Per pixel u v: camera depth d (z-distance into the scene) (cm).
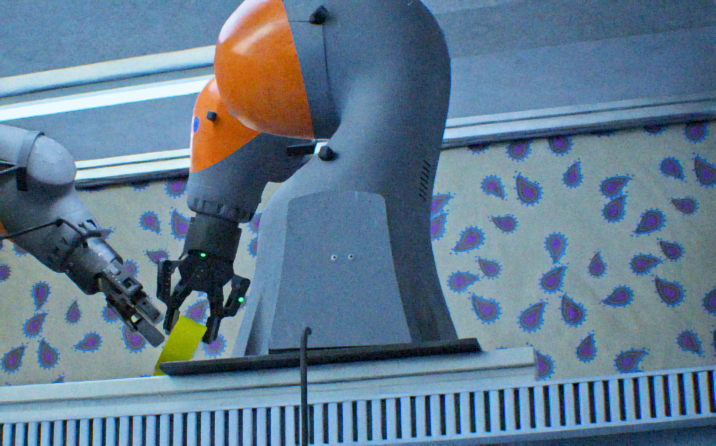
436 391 125.7
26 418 135.4
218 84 157.0
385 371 132.1
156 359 279.6
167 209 289.9
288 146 210.4
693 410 119.0
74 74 441.8
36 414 140.1
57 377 284.0
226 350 276.4
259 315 142.4
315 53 149.8
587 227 265.0
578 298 261.0
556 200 268.4
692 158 263.7
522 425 122.7
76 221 215.6
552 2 399.4
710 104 262.1
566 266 263.7
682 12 402.6
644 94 579.2
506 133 271.9
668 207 261.9
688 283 256.1
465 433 123.8
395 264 138.7
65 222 211.1
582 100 585.2
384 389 131.5
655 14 404.1
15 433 135.7
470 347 129.4
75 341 285.6
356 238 136.0
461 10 404.7
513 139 274.3
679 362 251.8
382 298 133.6
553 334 260.1
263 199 284.9
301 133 155.6
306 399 124.8
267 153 209.2
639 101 266.2
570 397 122.3
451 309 267.0
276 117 154.0
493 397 124.2
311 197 138.0
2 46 447.9
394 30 149.4
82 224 216.0
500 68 560.6
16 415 140.6
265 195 285.1
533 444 125.8
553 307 261.7
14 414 140.7
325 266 135.4
